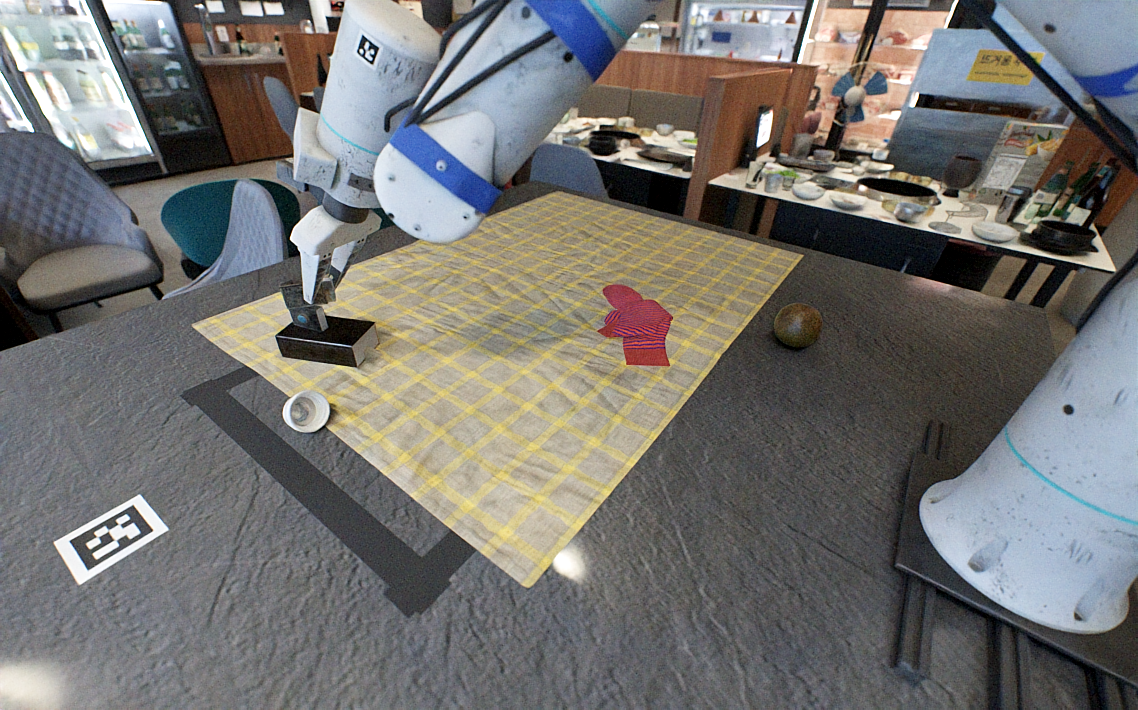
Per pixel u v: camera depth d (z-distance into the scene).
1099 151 3.721
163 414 0.608
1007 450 0.413
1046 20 0.310
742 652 0.403
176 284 2.700
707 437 0.611
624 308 0.861
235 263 1.604
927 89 2.968
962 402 0.688
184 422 0.598
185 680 0.371
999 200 2.031
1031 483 0.390
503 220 1.224
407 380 0.680
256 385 0.661
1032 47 2.635
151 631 0.399
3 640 0.389
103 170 3.945
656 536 0.490
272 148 4.885
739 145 2.343
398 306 0.849
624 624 0.418
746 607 0.434
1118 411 0.334
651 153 2.594
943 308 0.923
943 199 2.103
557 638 0.406
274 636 0.399
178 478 0.527
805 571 0.465
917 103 4.118
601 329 0.807
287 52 3.755
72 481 0.519
